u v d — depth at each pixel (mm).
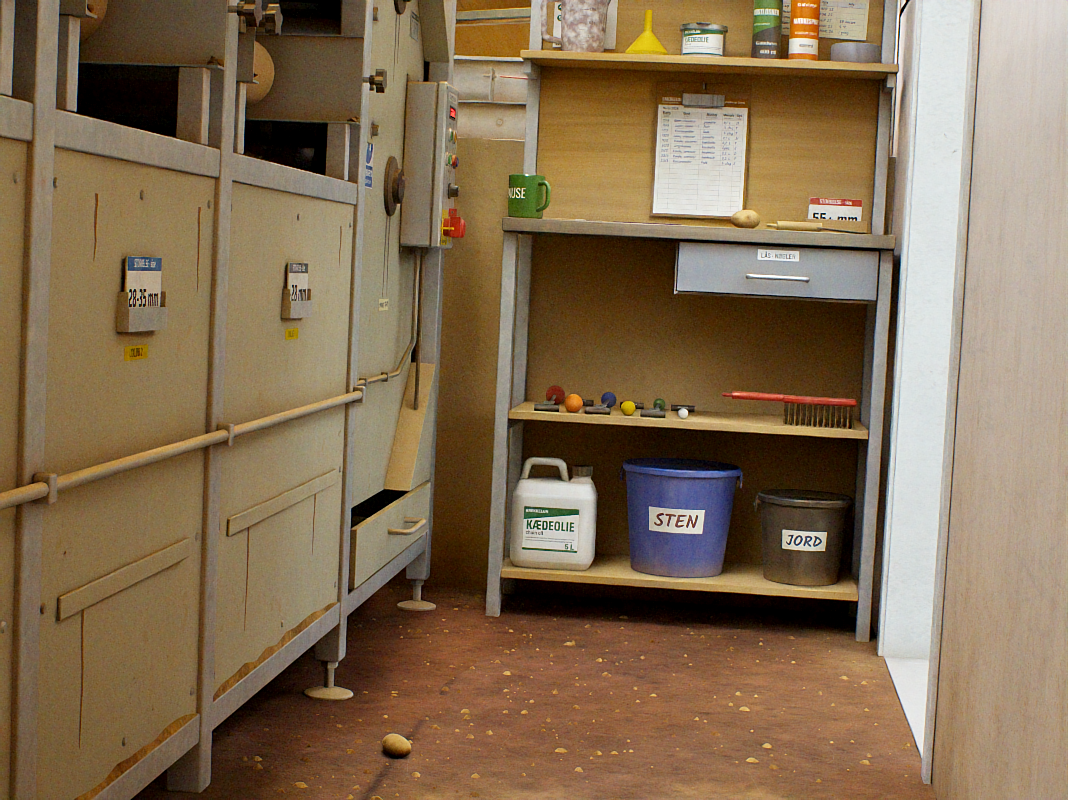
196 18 2297
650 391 4387
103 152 1922
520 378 4375
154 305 2113
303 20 3359
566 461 4421
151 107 3160
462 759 2906
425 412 4014
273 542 2763
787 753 3039
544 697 3360
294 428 2856
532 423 4423
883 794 2809
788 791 2811
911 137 3792
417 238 3883
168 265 2180
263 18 2401
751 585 4051
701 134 4293
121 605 2078
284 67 3129
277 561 2795
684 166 4302
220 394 2402
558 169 4347
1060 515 1895
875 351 3977
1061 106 2024
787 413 4049
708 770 2911
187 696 2357
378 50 3566
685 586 4056
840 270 3958
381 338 3764
